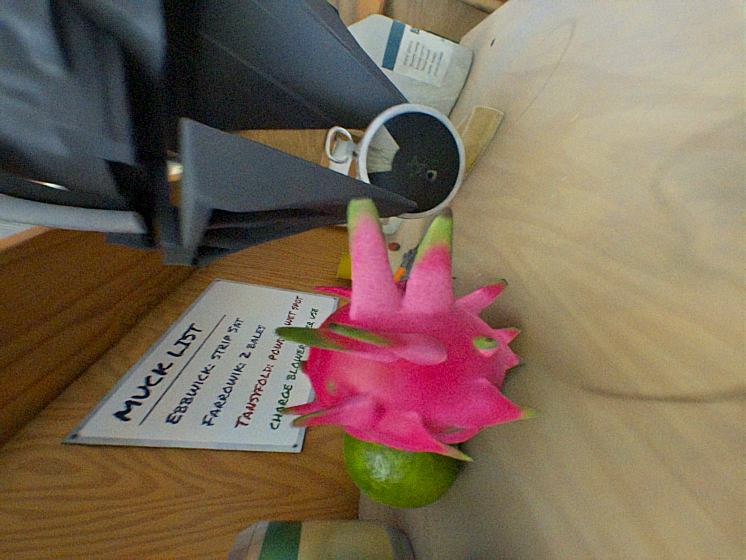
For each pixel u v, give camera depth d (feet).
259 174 0.169
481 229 0.588
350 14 2.531
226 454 0.941
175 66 0.244
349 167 1.331
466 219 0.682
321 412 0.218
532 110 0.515
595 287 0.292
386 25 0.939
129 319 1.185
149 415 0.959
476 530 0.366
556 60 0.482
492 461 0.371
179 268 1.446
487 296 0.334
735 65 0.224
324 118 0.310
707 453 0.181
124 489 0.808
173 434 0.933
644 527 0.202
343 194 0.222
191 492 0.841
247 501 0.858
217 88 0.267
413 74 1.015
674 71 0.272
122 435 0.895
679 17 0.282
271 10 0.196
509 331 0.333
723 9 0.244
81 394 0.972
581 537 0.241
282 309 1.529
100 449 0.866
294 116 0.306
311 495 0.911
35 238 0.747
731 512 0.165
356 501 0.930
